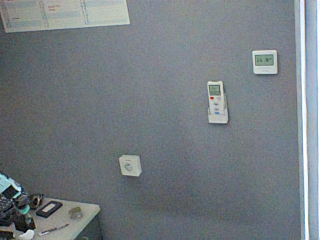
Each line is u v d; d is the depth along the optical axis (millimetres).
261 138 1675
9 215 2093
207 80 1665
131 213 2103
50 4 1799
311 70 1576
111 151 1995
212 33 1582
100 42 1783
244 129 1687
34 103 2061
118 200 2102
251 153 1718
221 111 1666
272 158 1691
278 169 1700
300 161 1649
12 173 2325
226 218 1893
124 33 1723
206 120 1737
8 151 2267
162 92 1764
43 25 1855
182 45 1647
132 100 1836
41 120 2087
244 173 1767
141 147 1918
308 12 1501
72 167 2133
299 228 1770
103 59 1810
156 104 1798
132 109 1855
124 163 1940
